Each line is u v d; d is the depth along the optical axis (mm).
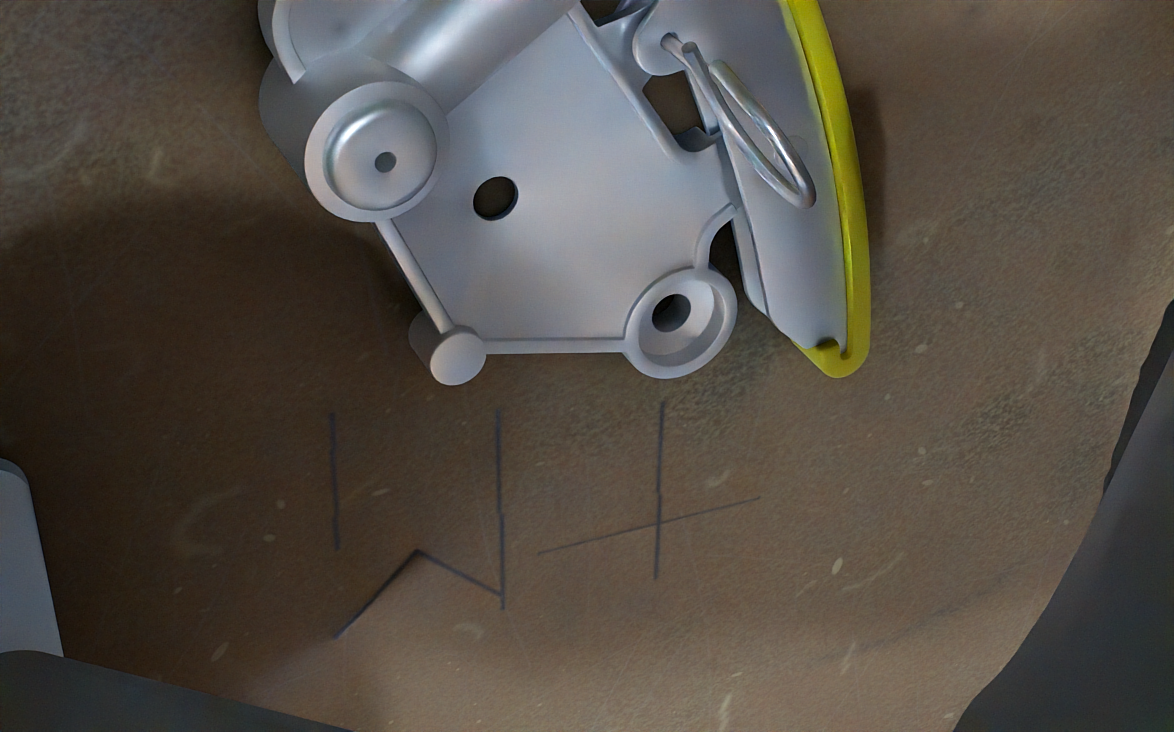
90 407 212
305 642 245
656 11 199
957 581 290
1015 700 60
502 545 248
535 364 233
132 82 191
